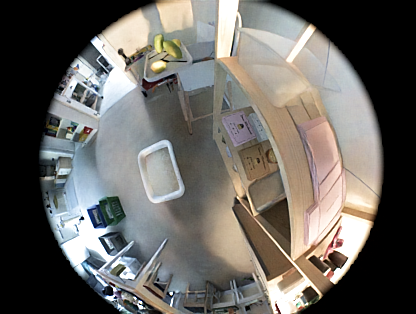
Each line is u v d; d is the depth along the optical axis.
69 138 0.537
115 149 0.959
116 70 1.071
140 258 0.879
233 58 0.154
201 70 0.340
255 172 0.431
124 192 0.932
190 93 0.971
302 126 0.131
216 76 0.223
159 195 0.849
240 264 0.878
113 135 0.970
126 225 0.910
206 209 0.923
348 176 0.126
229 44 0.117
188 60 0.279
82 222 0.863
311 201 0.137
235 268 0.875
